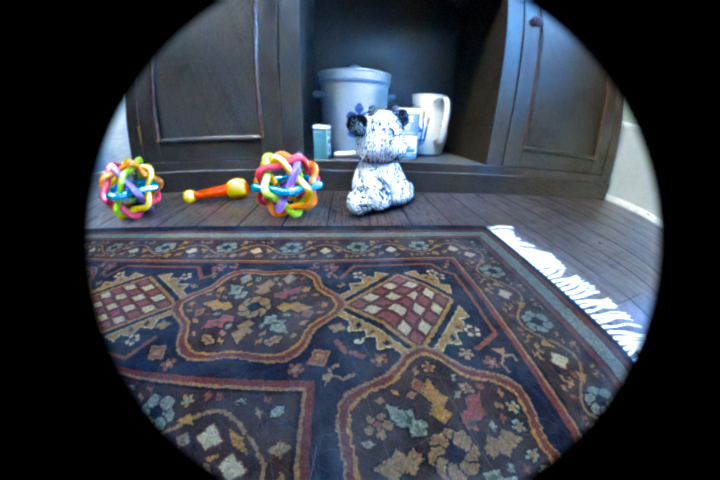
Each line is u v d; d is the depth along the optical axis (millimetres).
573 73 609
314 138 653
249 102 584
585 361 197
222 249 357
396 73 866
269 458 130
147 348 189
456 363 200
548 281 313
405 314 251
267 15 495
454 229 460
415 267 334
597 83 622
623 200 741
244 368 186
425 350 211
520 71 597
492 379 186
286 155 494
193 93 556
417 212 561
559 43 570
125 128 913
